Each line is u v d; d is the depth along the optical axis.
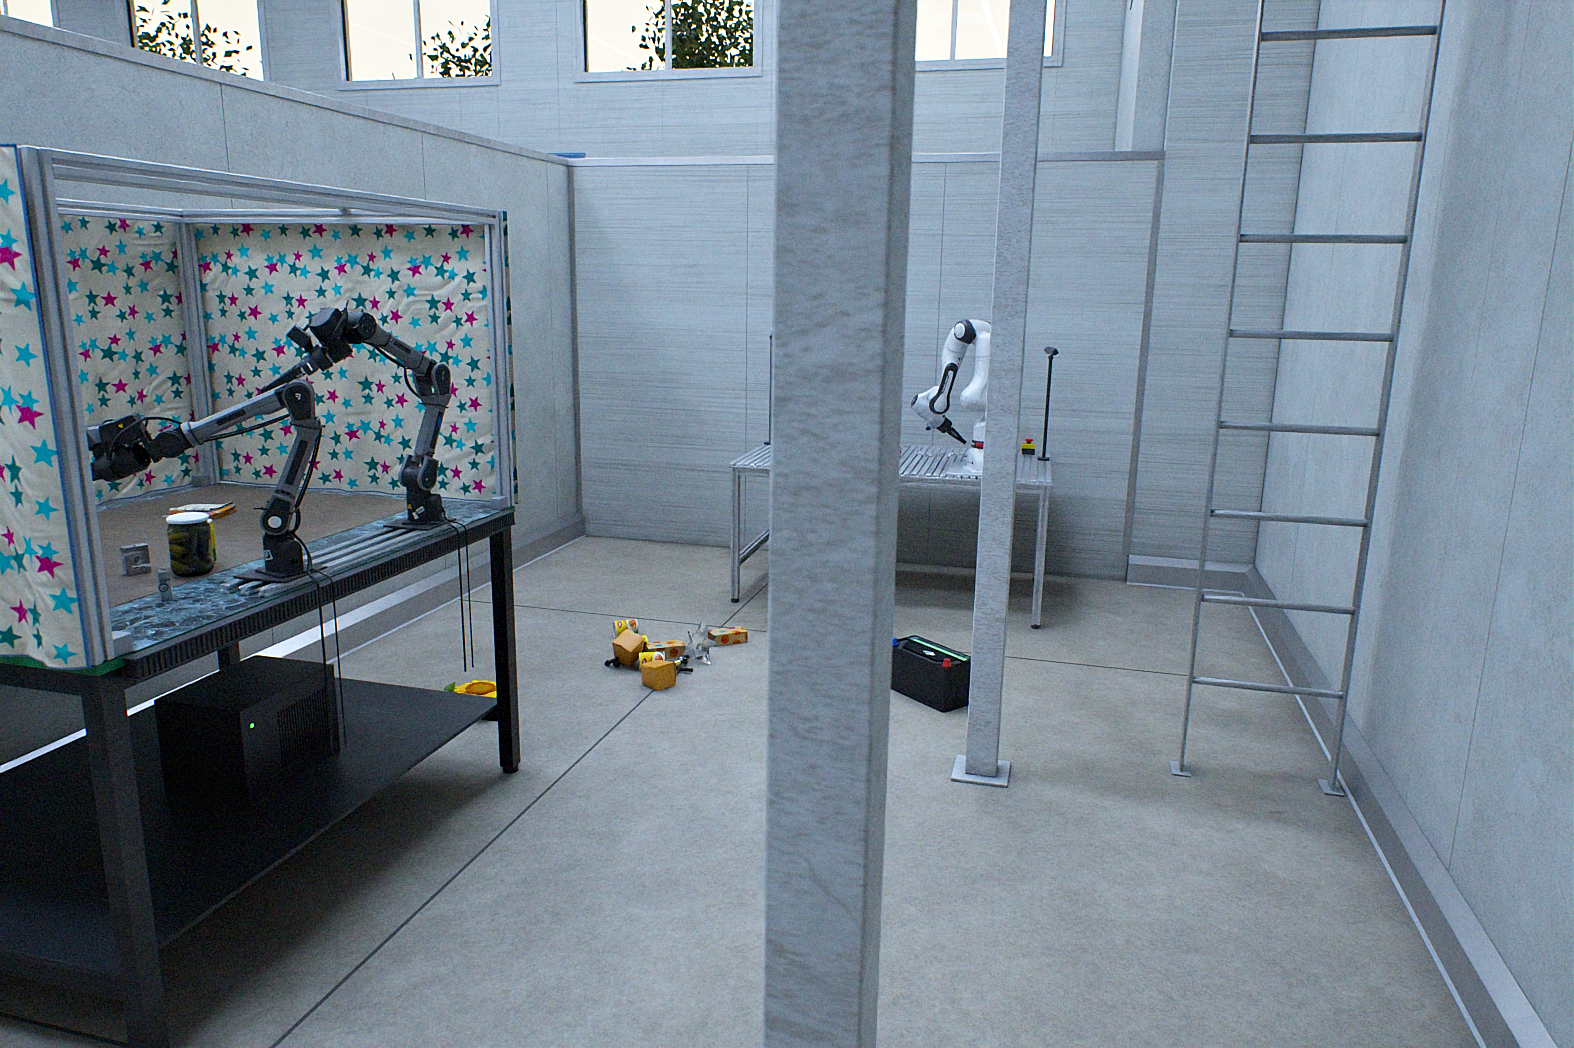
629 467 6.415
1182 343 5.453
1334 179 4.425
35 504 1.787
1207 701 4.100
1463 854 2.551
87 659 1.851
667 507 6.404
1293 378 4.949
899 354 0.935
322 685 2.908
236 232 3.321
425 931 2.568
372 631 4.604
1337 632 3.841
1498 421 2.538
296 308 3.326
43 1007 2.279
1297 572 4.560
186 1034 2.206
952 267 5.676
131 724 3.151
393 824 3.067
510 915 2.639
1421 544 3.015
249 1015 2.266
